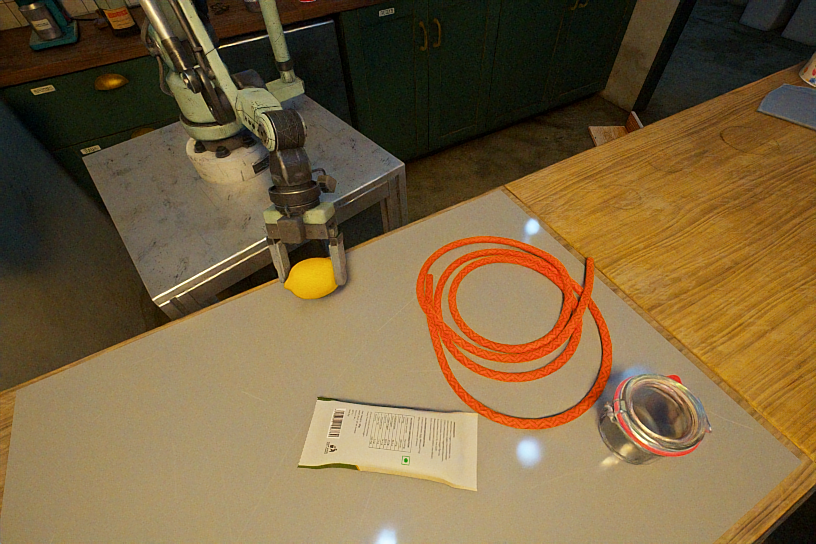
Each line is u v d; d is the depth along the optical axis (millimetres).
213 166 637
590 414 434
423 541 366
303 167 418
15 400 471
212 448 427
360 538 369
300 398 459
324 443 407
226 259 556
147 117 1409
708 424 350
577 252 592
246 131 659
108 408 460
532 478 396
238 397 462
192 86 404
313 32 1477
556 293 540
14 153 1138
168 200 645
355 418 417
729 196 658
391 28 1627
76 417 455
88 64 1220
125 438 437
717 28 3342
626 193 673
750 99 853
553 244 599
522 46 2021
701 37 3237
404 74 1801
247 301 552
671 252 584
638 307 525
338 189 646
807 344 481
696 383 452
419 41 1718
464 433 413
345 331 515
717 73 2829
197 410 454
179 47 393
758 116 809
